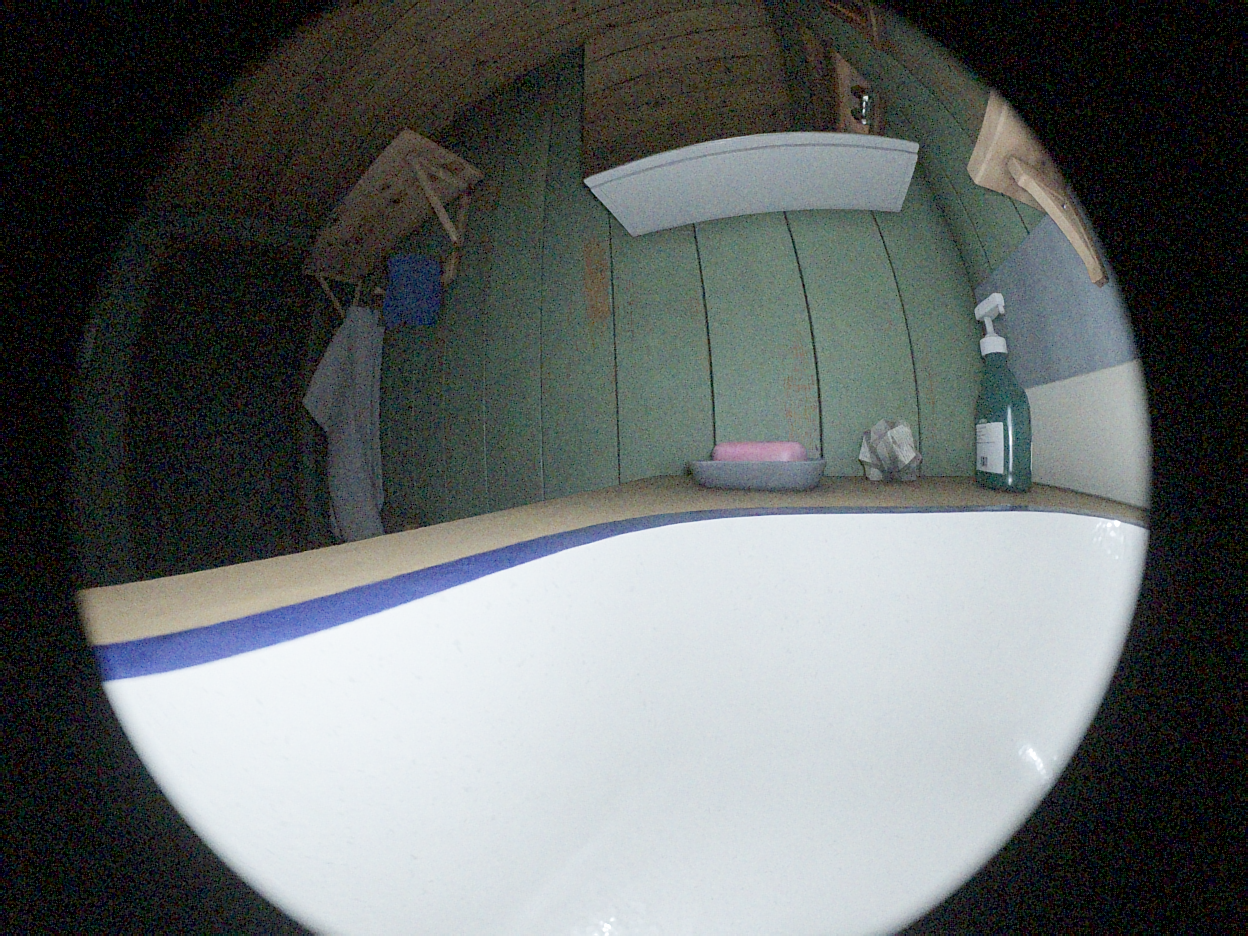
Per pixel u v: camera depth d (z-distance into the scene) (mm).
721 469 264
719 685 134
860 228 284
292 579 70
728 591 138
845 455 339
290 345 1121
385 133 637
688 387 428
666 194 335
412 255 571
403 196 584
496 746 70
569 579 103
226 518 850
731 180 291
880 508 127
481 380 608
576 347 504
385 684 50
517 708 79
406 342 747
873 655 112
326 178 725
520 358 558
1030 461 111
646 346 450
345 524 715
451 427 659
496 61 453
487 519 174
